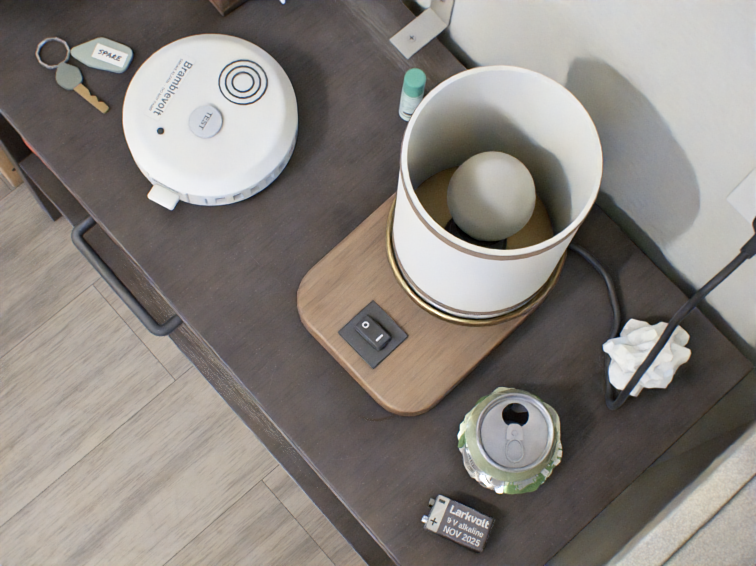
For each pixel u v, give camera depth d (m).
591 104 0.937
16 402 1.756
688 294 1.031
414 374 0.945
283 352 0.972
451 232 0.945
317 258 0.991
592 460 0.960
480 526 0.928
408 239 0.865
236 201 0.992
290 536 1.724
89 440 1.747
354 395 0.966
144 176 1.003
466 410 0.966
